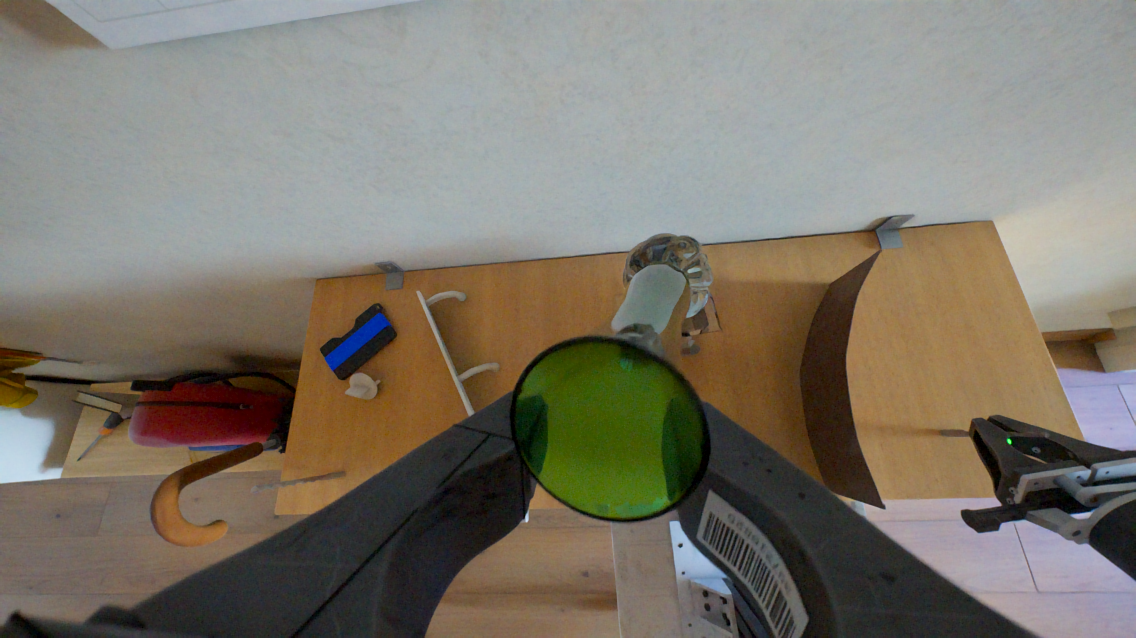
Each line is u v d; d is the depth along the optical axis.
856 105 0.279
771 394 0.421
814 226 0.452
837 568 0.052
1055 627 0.980
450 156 0.312
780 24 0.219
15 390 0.842
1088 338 1.158
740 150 0.320
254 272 0.510
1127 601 0.979
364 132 0.284
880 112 0.286
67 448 1.180
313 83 0.243
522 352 0.468
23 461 1.091
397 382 0.475
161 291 0.559
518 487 0.082
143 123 0.268
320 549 0.055
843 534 0.058
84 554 1.322
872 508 1.101
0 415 1.056
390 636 0.051
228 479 1.343
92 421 1.136
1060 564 1.015
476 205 0.381
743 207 0.405
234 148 0.294
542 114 0.275
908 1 0.210
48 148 0.286
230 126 0.274
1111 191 0.405
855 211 0.423
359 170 0.324
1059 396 0.389
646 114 0.279
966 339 0.415
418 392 0.468
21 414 1.094
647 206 0.396
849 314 0.354
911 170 0.356
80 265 0.470
